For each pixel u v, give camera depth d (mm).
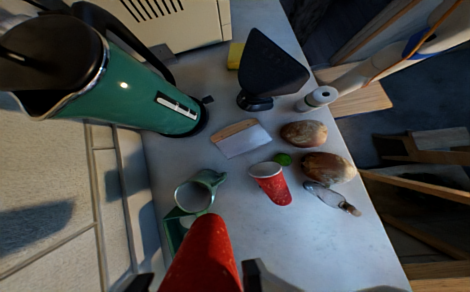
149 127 175
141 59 312
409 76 1079
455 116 1000
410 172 861
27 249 126
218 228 109
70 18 85
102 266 176
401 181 663
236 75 300
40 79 79
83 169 189
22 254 123
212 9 226
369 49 994
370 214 232
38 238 134
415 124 1025
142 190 264
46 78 78
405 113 1044
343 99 430
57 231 148
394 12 691
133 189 245
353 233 231
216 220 124
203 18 239
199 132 288
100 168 211
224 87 300
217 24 255
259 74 165
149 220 258
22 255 123
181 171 284
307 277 230
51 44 78
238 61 270
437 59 1071
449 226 721
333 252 231
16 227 124
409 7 653
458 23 167
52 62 77
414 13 709
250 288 55
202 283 57
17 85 83
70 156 179
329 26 1222
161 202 280
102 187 206
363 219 232
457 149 804
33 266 126
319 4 586
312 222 241
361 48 961
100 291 167
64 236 152
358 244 228
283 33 301
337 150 253
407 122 1033
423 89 1053
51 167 158
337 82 364
